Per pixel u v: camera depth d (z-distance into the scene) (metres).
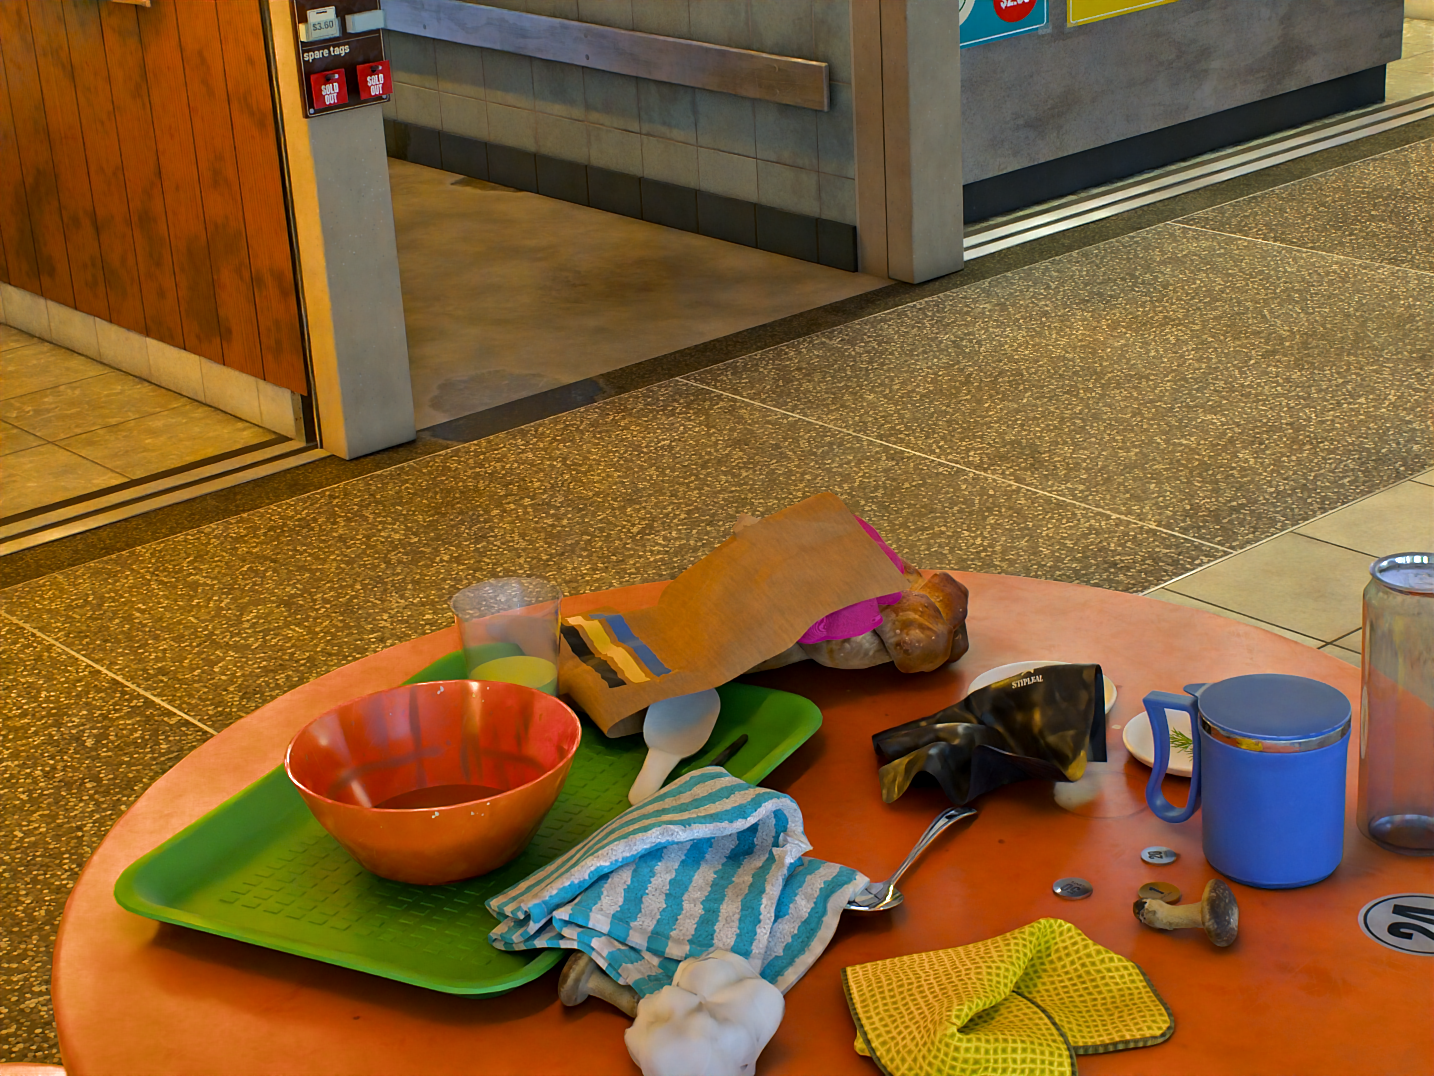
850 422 4.639
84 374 5.150
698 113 5.802
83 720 3.640
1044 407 4.658
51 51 4.984
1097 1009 1.418
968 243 5.690
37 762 3.524
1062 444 4.472
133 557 4.211
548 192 6.298
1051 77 5.885
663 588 2.009
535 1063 1.403
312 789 1.597
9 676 3.796
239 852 1.633
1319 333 4.971
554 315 5.363
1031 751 1.689
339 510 4.361
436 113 6.588
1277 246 5.546
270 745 1.787
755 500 4.299
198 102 4.617
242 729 1.814
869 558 1.799
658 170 5.968
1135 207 5.899
